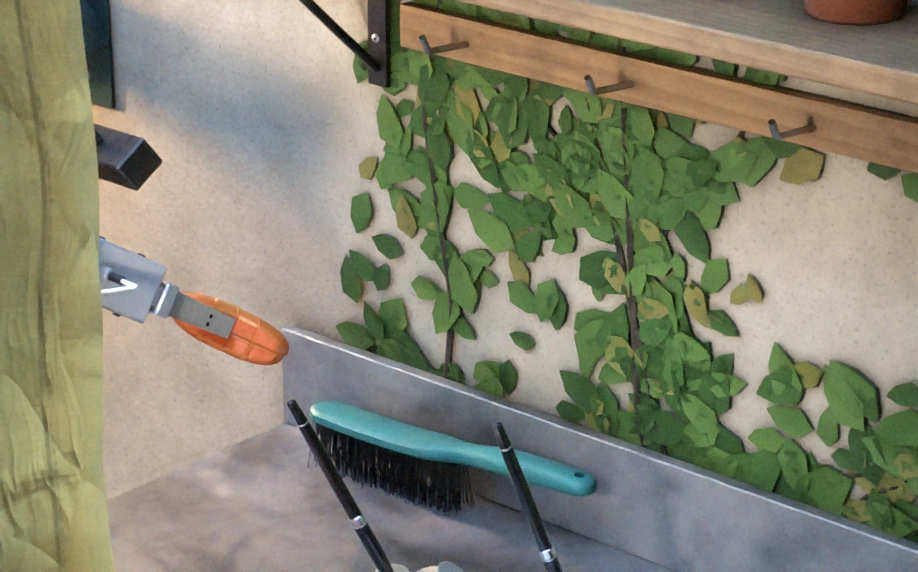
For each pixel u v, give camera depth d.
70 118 1.024
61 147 1.026
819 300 1.877
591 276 2.009
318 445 1.870
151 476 2.455
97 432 1.071
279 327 2.275
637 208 1.959
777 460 1.935
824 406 1.901
